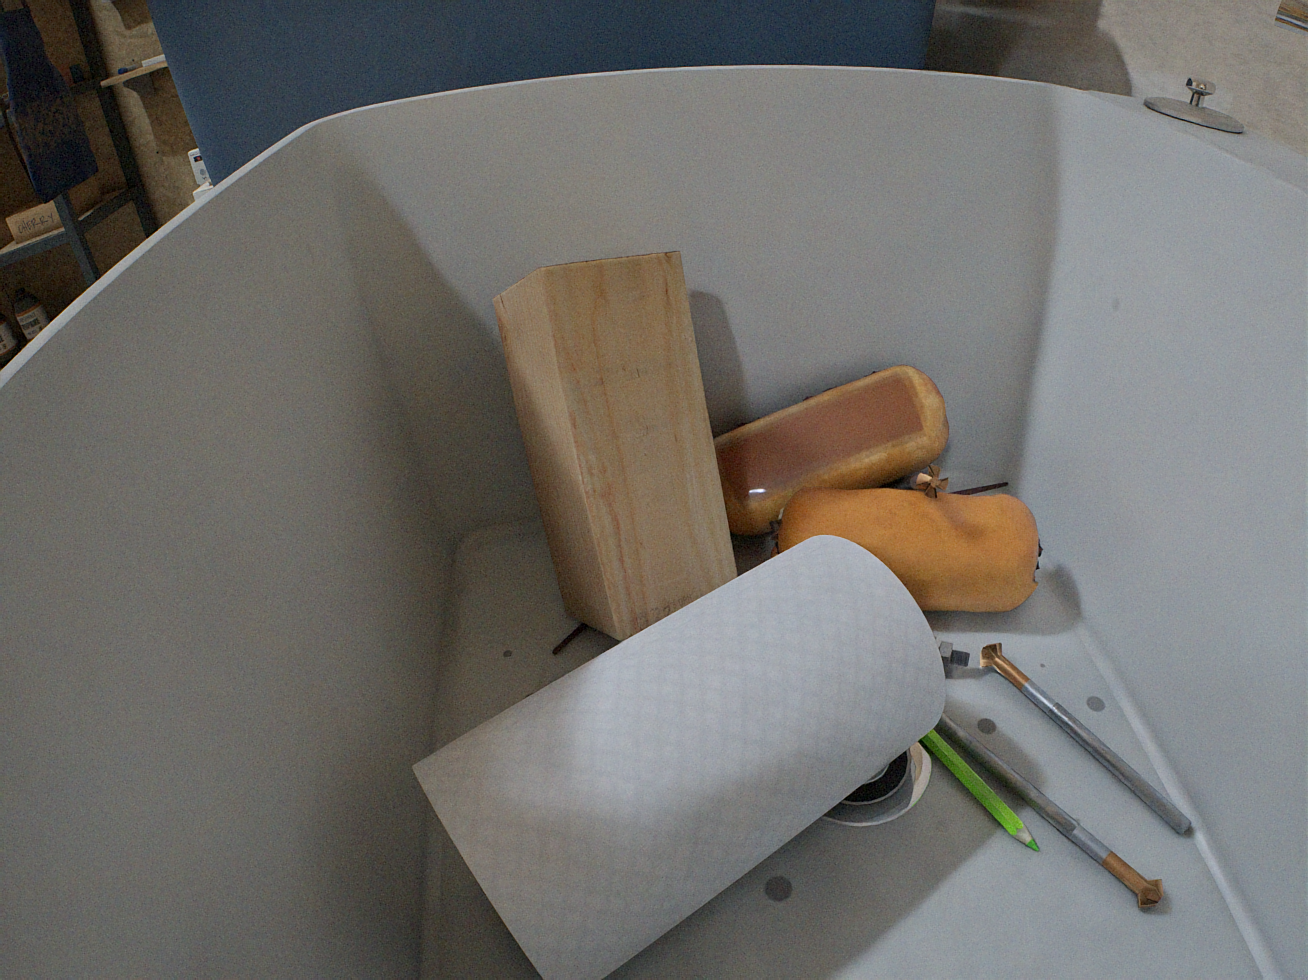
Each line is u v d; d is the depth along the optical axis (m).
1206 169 0.338
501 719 0.312
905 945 0.373
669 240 0.449
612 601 0.423
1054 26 0.595
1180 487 0.410
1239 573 0.373
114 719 0.167
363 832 0.317
